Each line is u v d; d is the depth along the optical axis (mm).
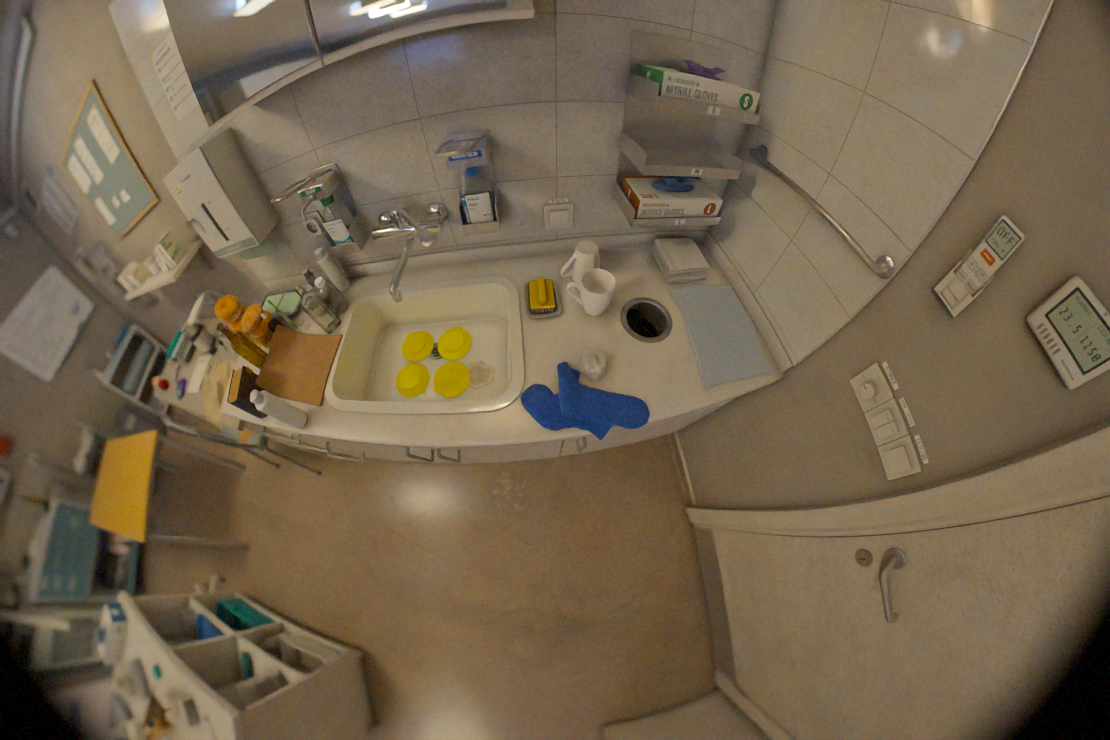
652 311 722
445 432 495
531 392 548
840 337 365
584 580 759
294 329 652
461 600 672
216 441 462
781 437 509
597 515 974
